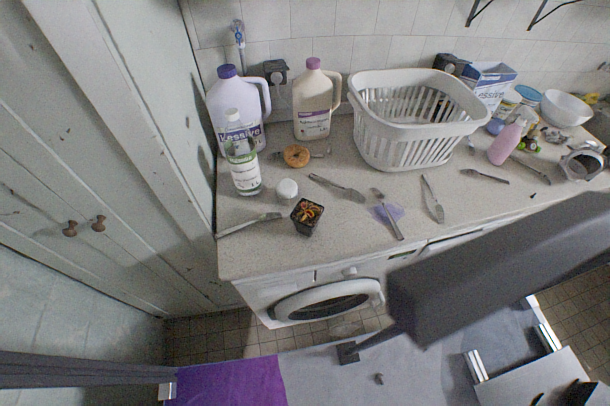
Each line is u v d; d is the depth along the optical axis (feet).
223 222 2.339
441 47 2.925
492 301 0.316
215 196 2.699
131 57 1.117
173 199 1.813
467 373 2.103
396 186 2.628
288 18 2.352
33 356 0.878
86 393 2.288
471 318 0.311
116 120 1.210
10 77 0.920
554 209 0.417
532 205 2.516
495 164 2.855
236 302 4.196
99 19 0.884
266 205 2.460
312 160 2.822
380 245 2.235
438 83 2.856
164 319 4.195
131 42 1.126
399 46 2.830
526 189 2.654
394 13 2.498
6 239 1.681
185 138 1.895
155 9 1.475
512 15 2.702
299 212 2.127
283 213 2.410
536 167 2.884
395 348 2.260
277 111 3.103
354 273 2.443
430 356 2.206
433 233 2.328
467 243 0.381
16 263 1.869
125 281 2.759
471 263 0.325
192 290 3.314
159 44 1.507
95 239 1.959
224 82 2.170
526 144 3.007
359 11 2.425
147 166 1.509
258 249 2.188
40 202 1.490
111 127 1.233
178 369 2.100
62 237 1.870
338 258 2.238
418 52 2.935
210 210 2.383
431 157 2.616
